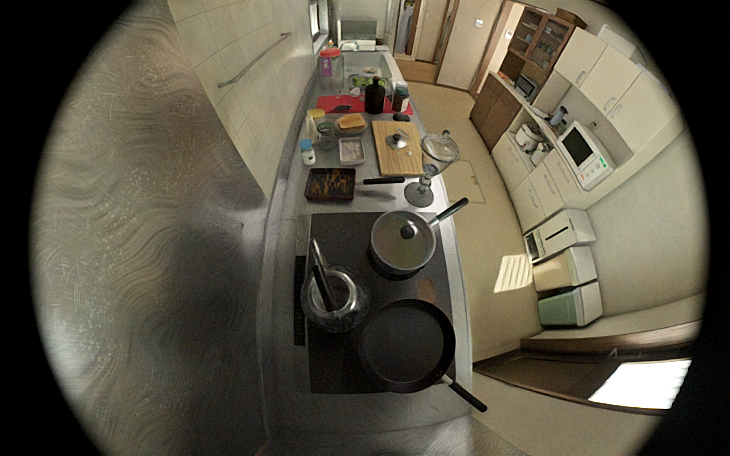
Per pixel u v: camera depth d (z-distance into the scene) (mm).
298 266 598
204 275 282
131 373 88
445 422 442
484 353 1284
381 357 488
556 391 481
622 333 432
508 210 1777
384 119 896
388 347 498
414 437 388
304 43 679
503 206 1789
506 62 1353
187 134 205
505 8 982
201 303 264
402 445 355
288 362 506
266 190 566
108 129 63
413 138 823
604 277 909
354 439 398
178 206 215
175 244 212
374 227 528
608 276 866
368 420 453
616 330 511
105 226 87
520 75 1199
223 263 347
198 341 236
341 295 543
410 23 2565
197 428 152
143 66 68
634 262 603
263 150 515
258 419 342
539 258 1429
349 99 961
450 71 2371
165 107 140
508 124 1579
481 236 1644
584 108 812
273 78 474
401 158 769
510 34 1394
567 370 605
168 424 105
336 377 494
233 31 201
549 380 608
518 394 477
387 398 483
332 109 899
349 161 741
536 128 1489
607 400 216
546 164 1205
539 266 1445
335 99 958
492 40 1586
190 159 227
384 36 1501
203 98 214
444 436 365
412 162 765
